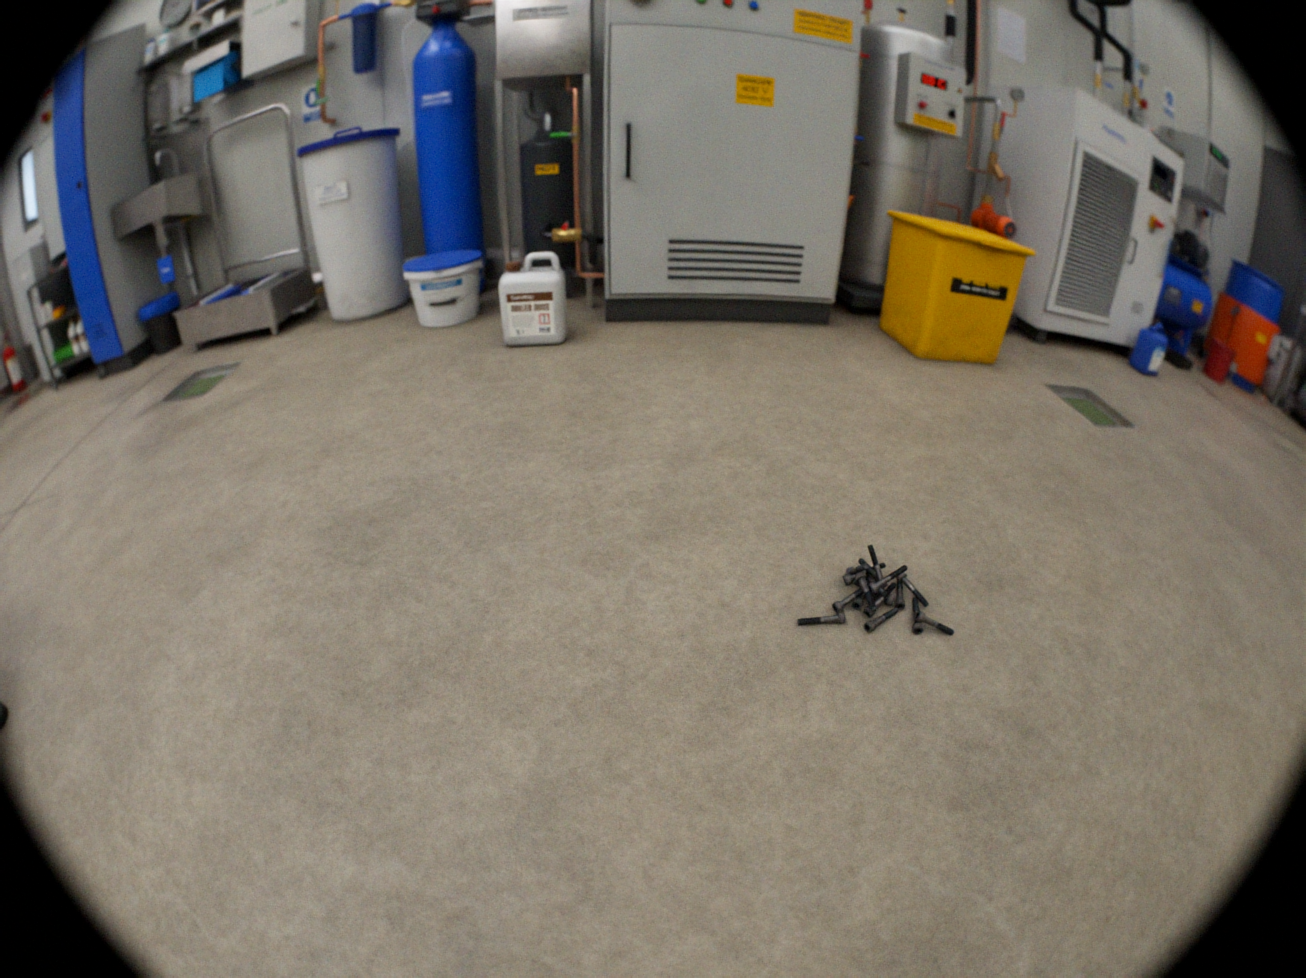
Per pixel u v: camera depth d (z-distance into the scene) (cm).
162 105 126.8
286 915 31.0
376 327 174.4
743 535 85.2
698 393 127.2
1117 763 43.8
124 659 51.8
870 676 62.0
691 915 38.2
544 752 53.6
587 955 34.3
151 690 49.2
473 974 31.1
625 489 95.0
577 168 148.3
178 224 168.8
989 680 59.3
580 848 44.2
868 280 191.7
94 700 43.5
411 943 32.6
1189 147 146.3
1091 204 146.7
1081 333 183.9
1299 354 166.7
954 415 123.6
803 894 39.3
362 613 68.4
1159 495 95.0
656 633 68.7
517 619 69.8
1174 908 22.1
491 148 189.4
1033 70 164.7
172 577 68.6
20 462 98.5
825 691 60.6
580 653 65.6
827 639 67.5
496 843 43.8
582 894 39.9
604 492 94.1
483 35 156.9
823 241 155.3
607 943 35.5
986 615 69.1
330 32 139.4
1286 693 38.4
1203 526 83.6
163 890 26.3
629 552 81.6
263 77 143.0
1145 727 46.8
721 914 38.2
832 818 46.4
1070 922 28.3
